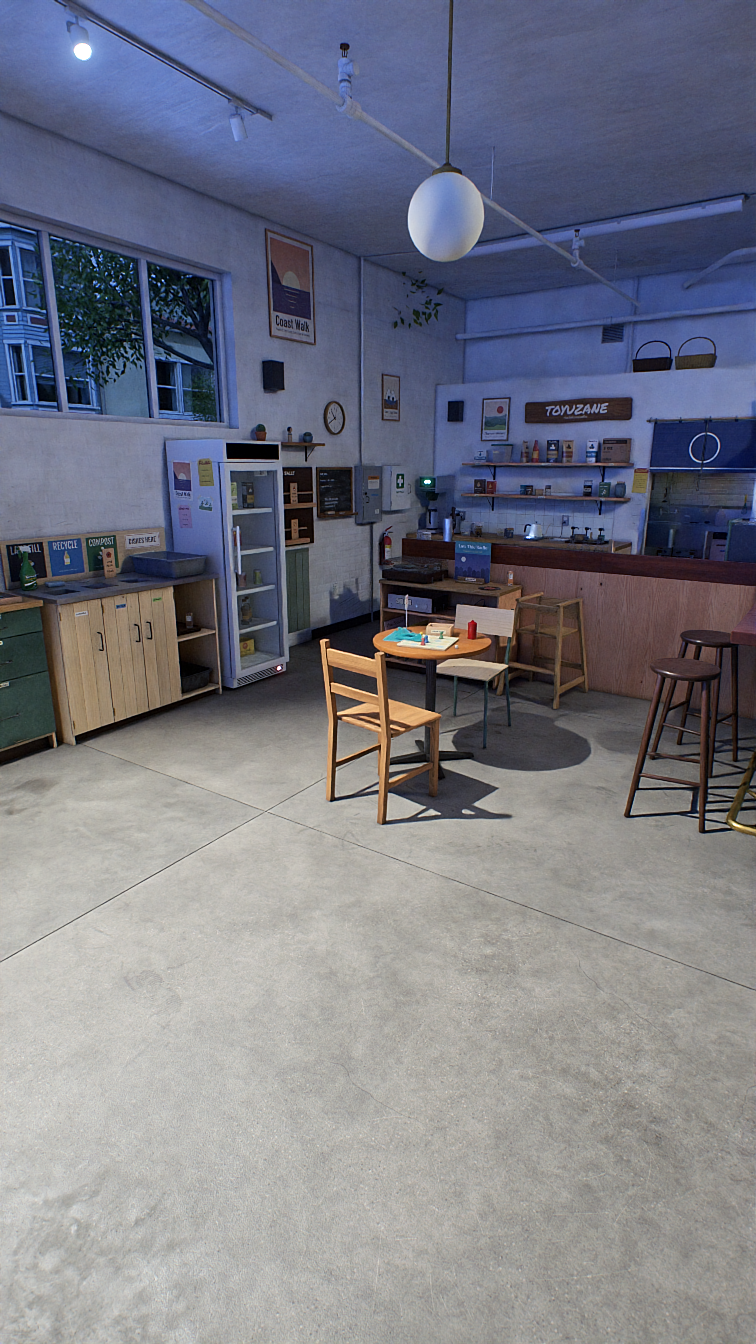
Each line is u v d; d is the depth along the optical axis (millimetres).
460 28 3143
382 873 2996
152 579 4770
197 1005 2263
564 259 6678
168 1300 1465
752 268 6717
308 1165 1748
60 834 3300
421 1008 2254
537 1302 1465
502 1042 2123
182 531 5262
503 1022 2199
